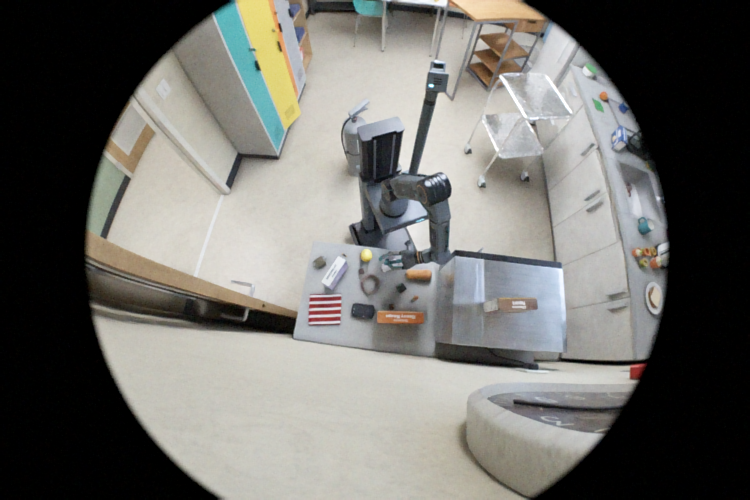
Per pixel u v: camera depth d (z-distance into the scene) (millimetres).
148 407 134
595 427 120
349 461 130
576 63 1964
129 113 2297
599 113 1760
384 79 3027
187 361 304
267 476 101
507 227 2403
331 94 2932
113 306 876
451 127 2786
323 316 1244
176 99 1608
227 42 1436
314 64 3122
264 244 2320
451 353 1203
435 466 133
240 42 1570
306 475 108
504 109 2906
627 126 1740
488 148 2702
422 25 3467
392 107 2869
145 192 2498
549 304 991
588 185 1836
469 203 2479
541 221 2431
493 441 127
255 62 1819
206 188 2508
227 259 2270
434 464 136
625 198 1504
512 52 2598
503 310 863
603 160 1694
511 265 1042
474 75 3062
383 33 2975
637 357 1178
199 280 718
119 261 447
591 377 692
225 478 90
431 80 792
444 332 1062
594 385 257
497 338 950
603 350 1503
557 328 961
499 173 2599
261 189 2504
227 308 2130
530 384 266
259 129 2191
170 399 163
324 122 2786
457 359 1194
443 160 2637
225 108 1966
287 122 2572
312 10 3477
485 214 2444
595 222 1739
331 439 157
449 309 1033
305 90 2956
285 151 2654
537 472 95
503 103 2940
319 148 2668
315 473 112
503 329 960
